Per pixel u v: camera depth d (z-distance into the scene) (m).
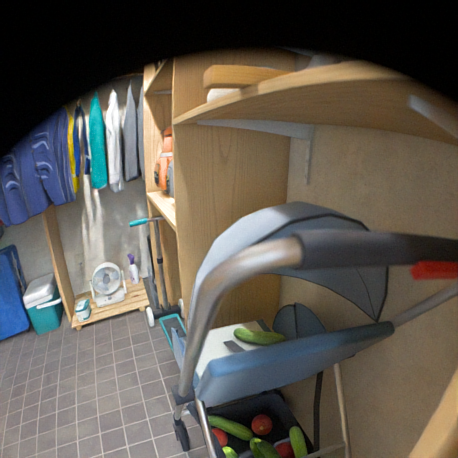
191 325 0.296
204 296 0.230
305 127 0.621
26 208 1.101
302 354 0.516
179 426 1.213
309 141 0.656
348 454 0.869
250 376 0.568
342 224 0.488
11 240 1.553
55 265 1.600
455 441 0.218
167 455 1.265
